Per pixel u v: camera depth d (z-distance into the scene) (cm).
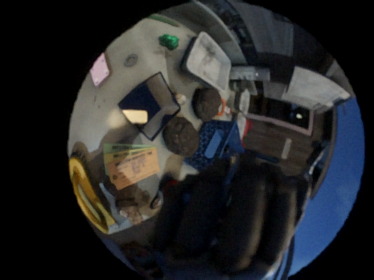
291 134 146.9
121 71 5.8
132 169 14.5
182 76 18.7
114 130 9.6
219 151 25.9
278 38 7.1
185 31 9.5
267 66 23.9
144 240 76.8
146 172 18.0
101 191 6.5
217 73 29.2
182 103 20.7
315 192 97.5
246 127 170.9
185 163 31.0
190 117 27.0
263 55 18.3
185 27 8.2
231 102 48.2
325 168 86.4
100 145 7.1
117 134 10.4
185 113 24.8
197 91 25.5
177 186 5.3
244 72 27.5
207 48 18.3
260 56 19.5
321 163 100.7
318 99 19.3
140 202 16.9
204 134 30.9
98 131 6.2
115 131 9.9
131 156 14.0
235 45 17.4
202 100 22.5
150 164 18.8
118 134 10.7
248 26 6.8
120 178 11.7
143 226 83.9
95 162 6.0
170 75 15.9
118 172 11.2
